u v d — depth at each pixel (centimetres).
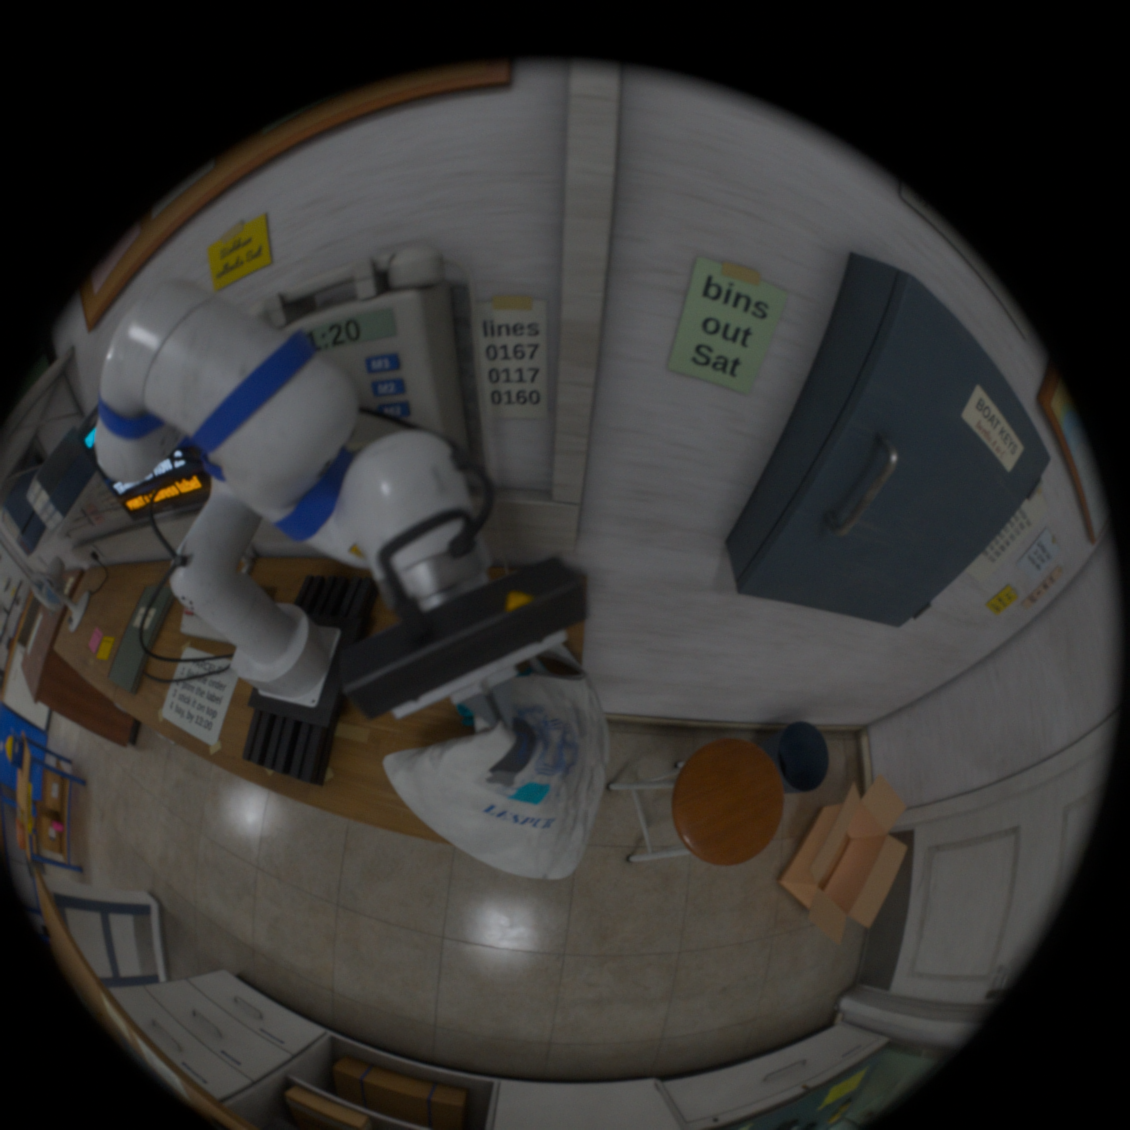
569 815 41.4
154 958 51.3
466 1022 83.3
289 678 41.6
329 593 56.4
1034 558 22.1
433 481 19.0
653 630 79.3
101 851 76.5
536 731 31.8
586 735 42.8
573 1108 45.7
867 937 83.8
